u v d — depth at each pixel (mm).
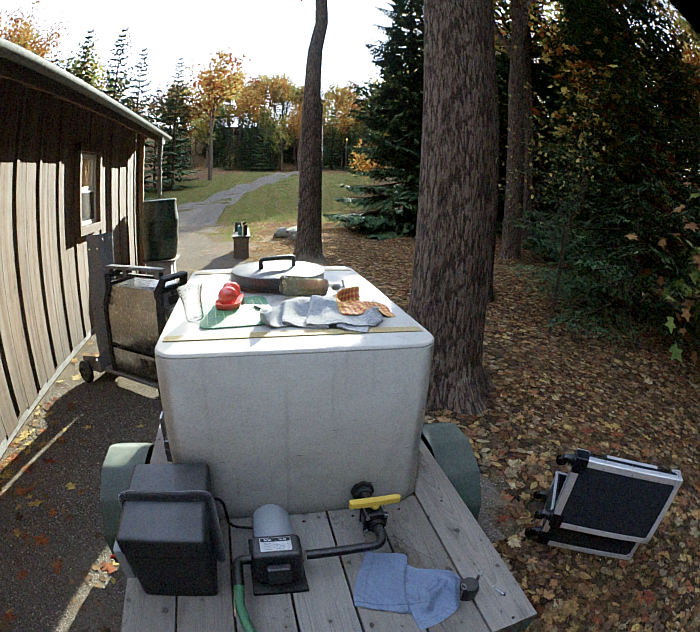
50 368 2843
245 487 1126
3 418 1996
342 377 1060
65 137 2766
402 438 1170
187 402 1000
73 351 3395
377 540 1000
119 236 4894
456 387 2816
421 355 1086
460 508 1224
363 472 1187
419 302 2797
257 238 10873
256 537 937
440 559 1026
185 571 824
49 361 2830
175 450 1060
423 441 1714
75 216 3270
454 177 2411
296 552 900
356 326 1163
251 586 927
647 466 1235
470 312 2702
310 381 1046
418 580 953
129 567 819
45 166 2491
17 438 2109
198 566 824
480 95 2190
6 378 2094
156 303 2494
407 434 1168
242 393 1021
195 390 993
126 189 5040
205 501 909
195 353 967
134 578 885
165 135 5302
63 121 2614
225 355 979
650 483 1193
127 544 757
